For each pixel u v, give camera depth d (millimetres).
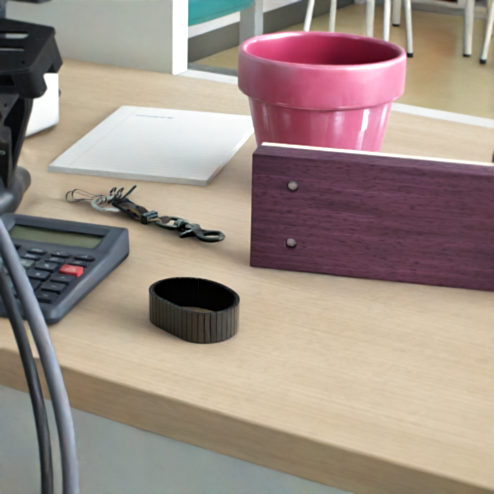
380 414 816
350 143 1133
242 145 1314
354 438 788
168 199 1165
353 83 1099
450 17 5551
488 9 5175
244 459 818
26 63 804
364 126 1131
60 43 1633
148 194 1176
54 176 1217
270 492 874
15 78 810
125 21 1576
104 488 948
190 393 836
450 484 750
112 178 1214
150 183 1203
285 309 957
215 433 822
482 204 969
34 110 1311
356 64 1217
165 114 1388
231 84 1528
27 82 810
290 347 900
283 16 5229
